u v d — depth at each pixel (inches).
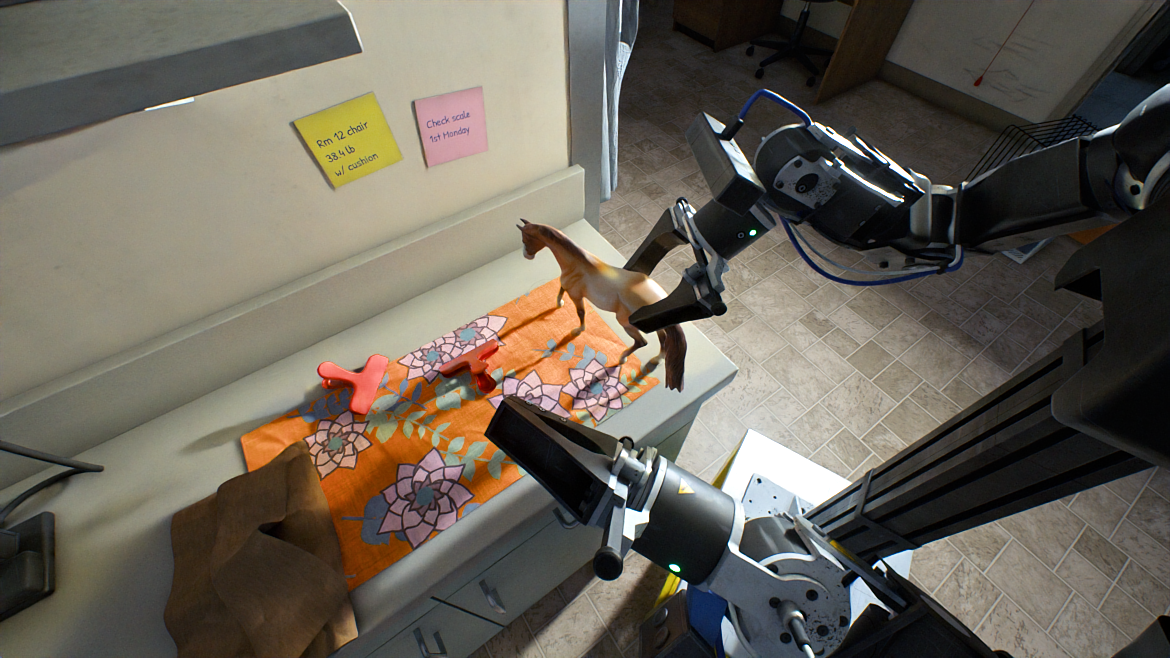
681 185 83.74
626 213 79.03
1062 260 72.89
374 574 16.65
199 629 15.38
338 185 18.80
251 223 17.84
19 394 17.09
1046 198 14.53
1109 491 51.37
